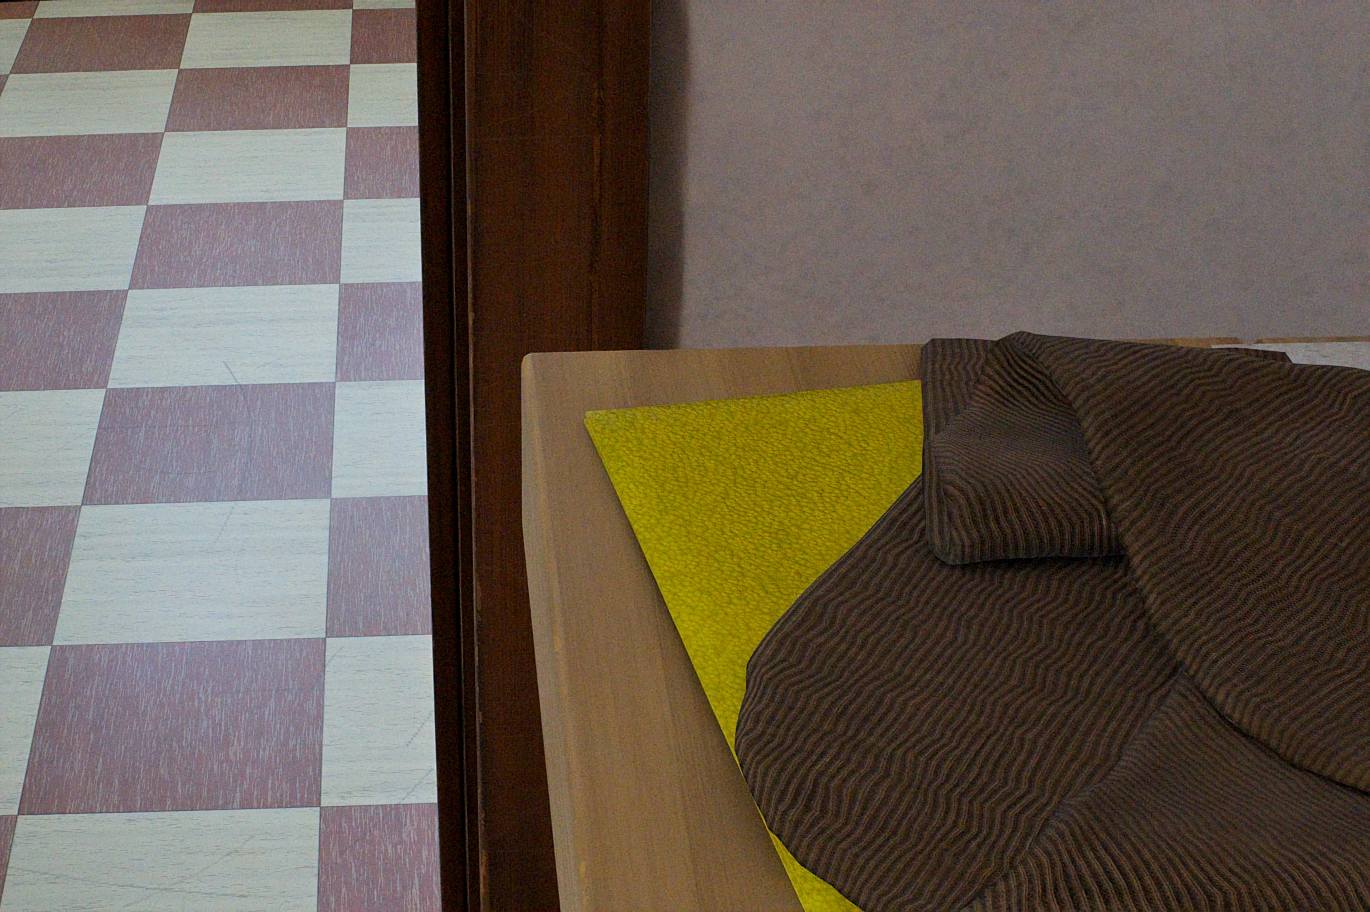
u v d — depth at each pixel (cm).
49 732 186.2
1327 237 90.8
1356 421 45.8
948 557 42.9
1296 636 40.5
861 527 45.3
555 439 48.4
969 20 85.2
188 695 191.1
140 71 315.6
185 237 268.8
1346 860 34.1
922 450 46.7
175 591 204.5
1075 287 90.9
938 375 49.8
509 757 97.5
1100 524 42.7
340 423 231.3
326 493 219.6
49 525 213.6
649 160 84.9
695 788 38.4
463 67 84.3
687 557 44.1
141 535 212.4
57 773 181.5
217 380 238.6
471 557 94.3
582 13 82.3
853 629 41.4
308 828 176.6
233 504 217.5
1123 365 45.7
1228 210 89.9
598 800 38.1
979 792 37.5
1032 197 88.9
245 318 251.0
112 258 263.6
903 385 50.2
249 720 188.4
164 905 168.4
